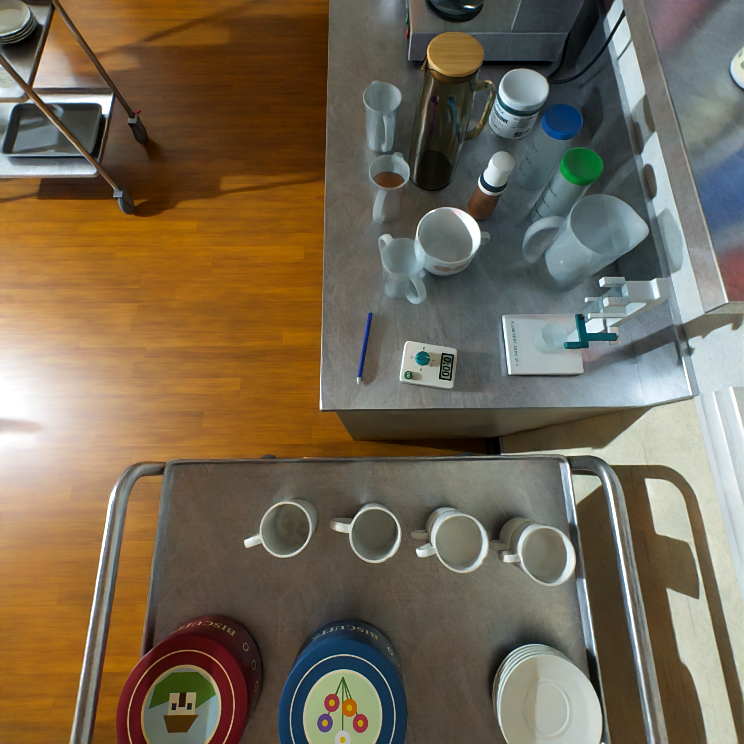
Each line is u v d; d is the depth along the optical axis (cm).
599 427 82.5
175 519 64.5
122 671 131.2
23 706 128.3
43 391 156.9
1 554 140.5
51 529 143.0
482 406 66.2
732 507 50.3
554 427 102.5
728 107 33.0
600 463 58.4
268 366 160.8
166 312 166.8
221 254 174.7
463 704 58.0
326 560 63.1
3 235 176.0
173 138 191.8
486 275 73.0
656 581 66.6
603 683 82.1
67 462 149.5
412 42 82.1
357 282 72.3
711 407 53.3
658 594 66.1
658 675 66.3
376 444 152.6
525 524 58.0
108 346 162.3
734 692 52.5
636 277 68.3
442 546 58.5
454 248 73.6
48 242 175.3
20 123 165.4
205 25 212.8
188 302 168.1
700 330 56.8
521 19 78.1
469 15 81.3
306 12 216.4
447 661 59.5
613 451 77.9
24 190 182.7
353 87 85.1
